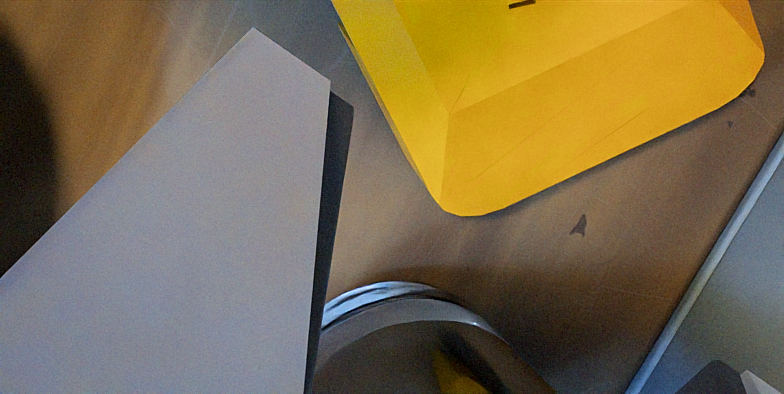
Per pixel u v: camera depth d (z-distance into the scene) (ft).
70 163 1.013
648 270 1.172
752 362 1.111
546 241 1.136
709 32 0.981
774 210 1.138
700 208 1.156
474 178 1.005
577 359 1.197
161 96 1.006
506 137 0.986
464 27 0.924
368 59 0.948
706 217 1.161
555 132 1.000
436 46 0.926
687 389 0.276
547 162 1.021
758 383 0.274
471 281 1.137
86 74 0.986
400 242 1.106
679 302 1.204
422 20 0.915
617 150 1.038
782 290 1.104
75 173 1.018
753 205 1.168
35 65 0.975
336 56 1.023
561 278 1.156
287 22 1.003
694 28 0.973
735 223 1.176
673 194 1.144
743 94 1.116
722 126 1.125
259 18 0.997
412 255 1.113
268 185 0.192
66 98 0.991
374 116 1.051
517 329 1.169
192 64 1.001
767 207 1.146
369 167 1.070
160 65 0.996
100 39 0.977
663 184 1.137
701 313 1.180
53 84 0.984
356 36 0.939
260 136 0.207
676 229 1.160
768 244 1.133
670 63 0.990
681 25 0.966
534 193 1.041
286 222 0.185
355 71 1.032
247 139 0.202
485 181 1.012
